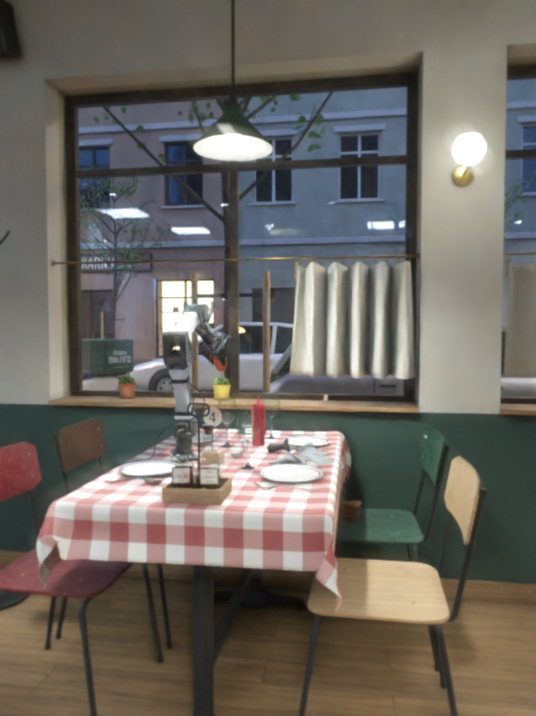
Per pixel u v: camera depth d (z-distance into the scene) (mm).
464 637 2233
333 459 2018
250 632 2270
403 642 2197
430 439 2315
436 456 2161
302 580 2656
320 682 1946
